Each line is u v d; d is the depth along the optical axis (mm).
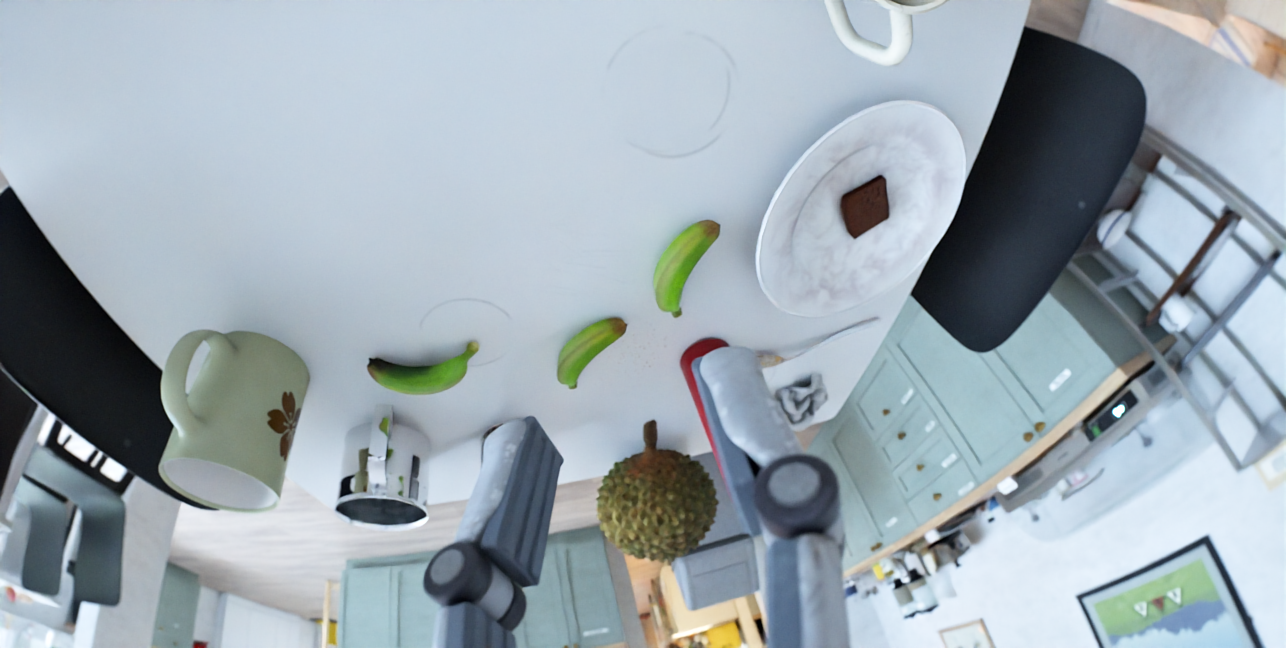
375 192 244
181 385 205
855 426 2113
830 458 2389
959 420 1387
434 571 64
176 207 206
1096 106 256
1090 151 283
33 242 185
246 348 282
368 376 362
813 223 328
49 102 122
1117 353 766
